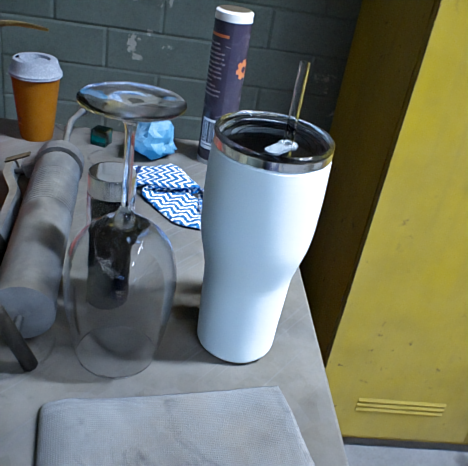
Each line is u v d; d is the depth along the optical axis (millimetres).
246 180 437
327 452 475
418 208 1171
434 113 1068
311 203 456
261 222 449
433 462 1549
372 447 1562
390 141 1118
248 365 547
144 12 1391
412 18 1073
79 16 1390
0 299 498
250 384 527
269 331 535
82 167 752
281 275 489
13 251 547
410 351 1371
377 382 1419
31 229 575
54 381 497
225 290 502
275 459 453
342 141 1433
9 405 469
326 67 1479
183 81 1482
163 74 1472
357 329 1329
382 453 1550
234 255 471
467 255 1235
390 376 1411
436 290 1280
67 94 1487
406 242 1212
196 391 510
